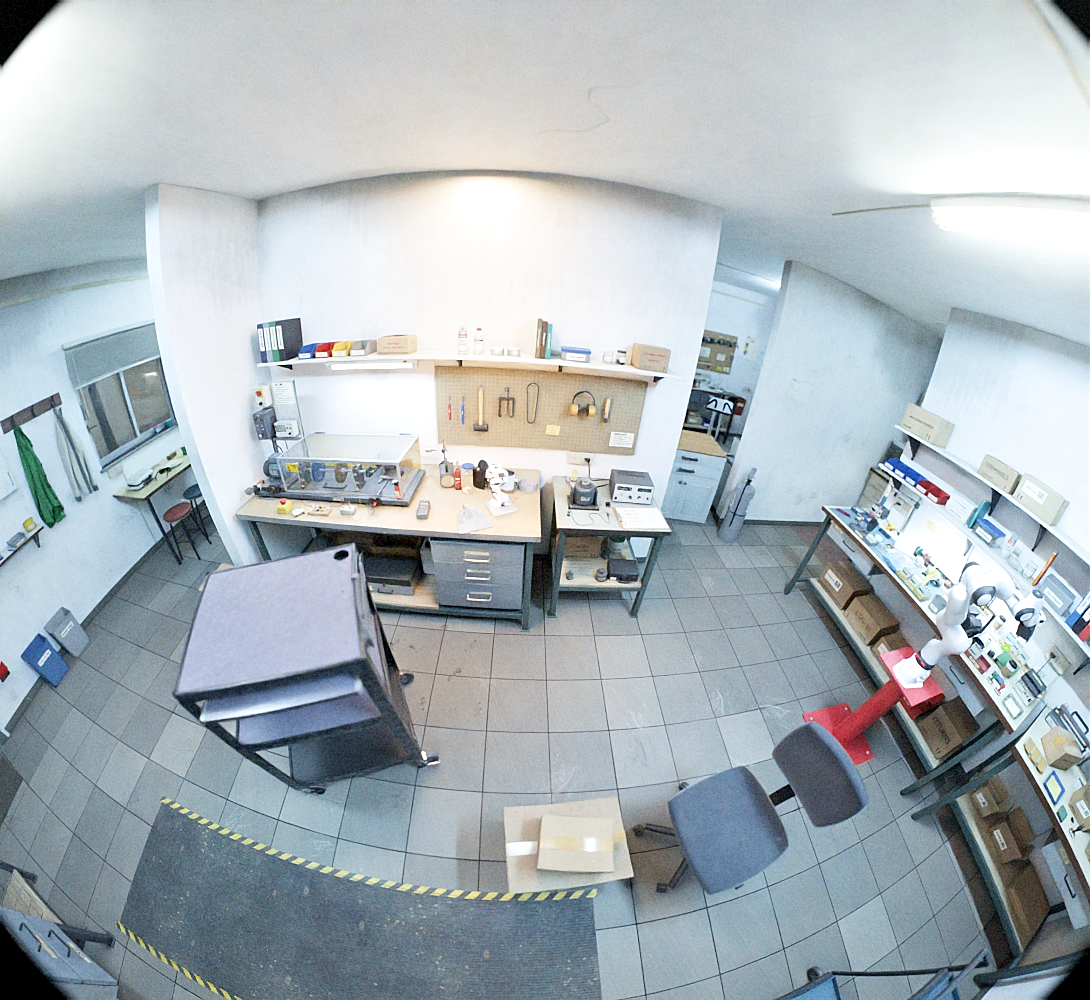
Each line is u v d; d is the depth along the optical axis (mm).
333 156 1035
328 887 789
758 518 3613
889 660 1261
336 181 1357
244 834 837
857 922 591
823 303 2397
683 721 1747
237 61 272
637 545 2859
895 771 1243
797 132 627
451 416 2186
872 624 1914
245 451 1769
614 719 1757
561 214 1613
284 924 571
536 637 2223
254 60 298
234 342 1512
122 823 517
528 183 1508
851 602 2241
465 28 400
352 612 998
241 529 1759
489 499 2050
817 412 2961
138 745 896
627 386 2144
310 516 1713
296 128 708
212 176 812
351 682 875
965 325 1353
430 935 729
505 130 997
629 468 2481
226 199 1073
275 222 1415
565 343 2013
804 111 513
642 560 2944
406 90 647
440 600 2057
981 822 614
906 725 1344
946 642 978
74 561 1219
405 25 356
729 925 772
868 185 729
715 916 821
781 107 538
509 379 2087
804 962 518
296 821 996
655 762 1535
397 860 988
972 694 900
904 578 1536
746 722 1717
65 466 1121
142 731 972
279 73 388
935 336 2451
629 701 1861
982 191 366
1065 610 621
